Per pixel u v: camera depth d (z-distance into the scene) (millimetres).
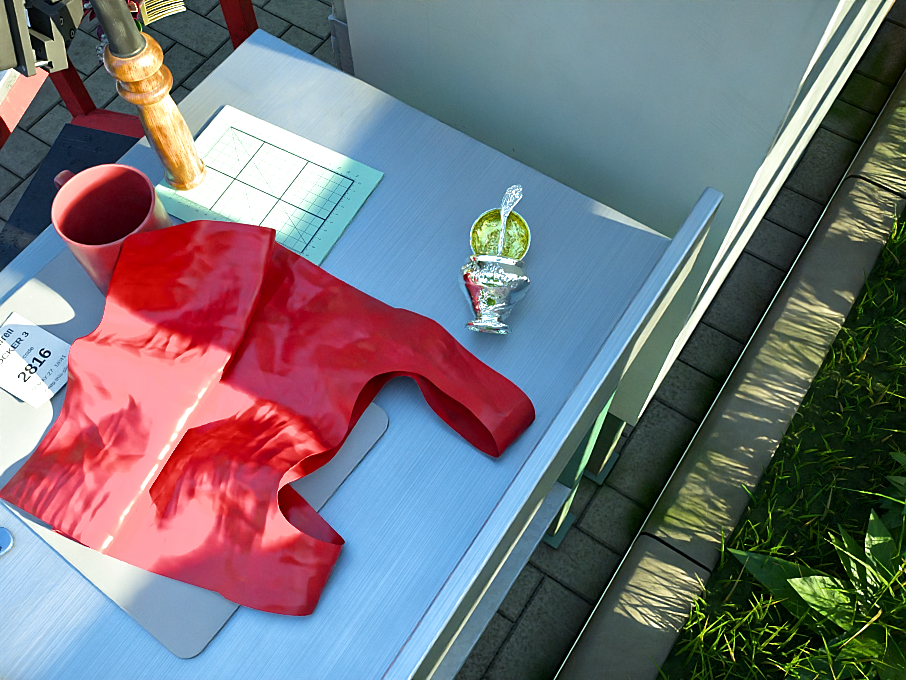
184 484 646
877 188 1726
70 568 642
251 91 855
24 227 1526
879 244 1666
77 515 631
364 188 794
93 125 1762
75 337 726
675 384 1644
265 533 611
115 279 685
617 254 761
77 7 689
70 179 680
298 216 781
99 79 2021
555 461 605
